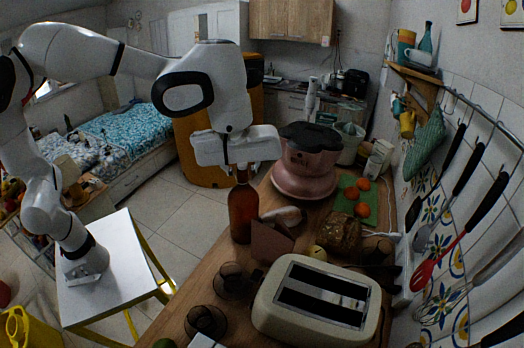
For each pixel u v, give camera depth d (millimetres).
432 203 457
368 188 847
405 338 308
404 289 401
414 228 534
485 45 210
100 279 547
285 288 368
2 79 154
